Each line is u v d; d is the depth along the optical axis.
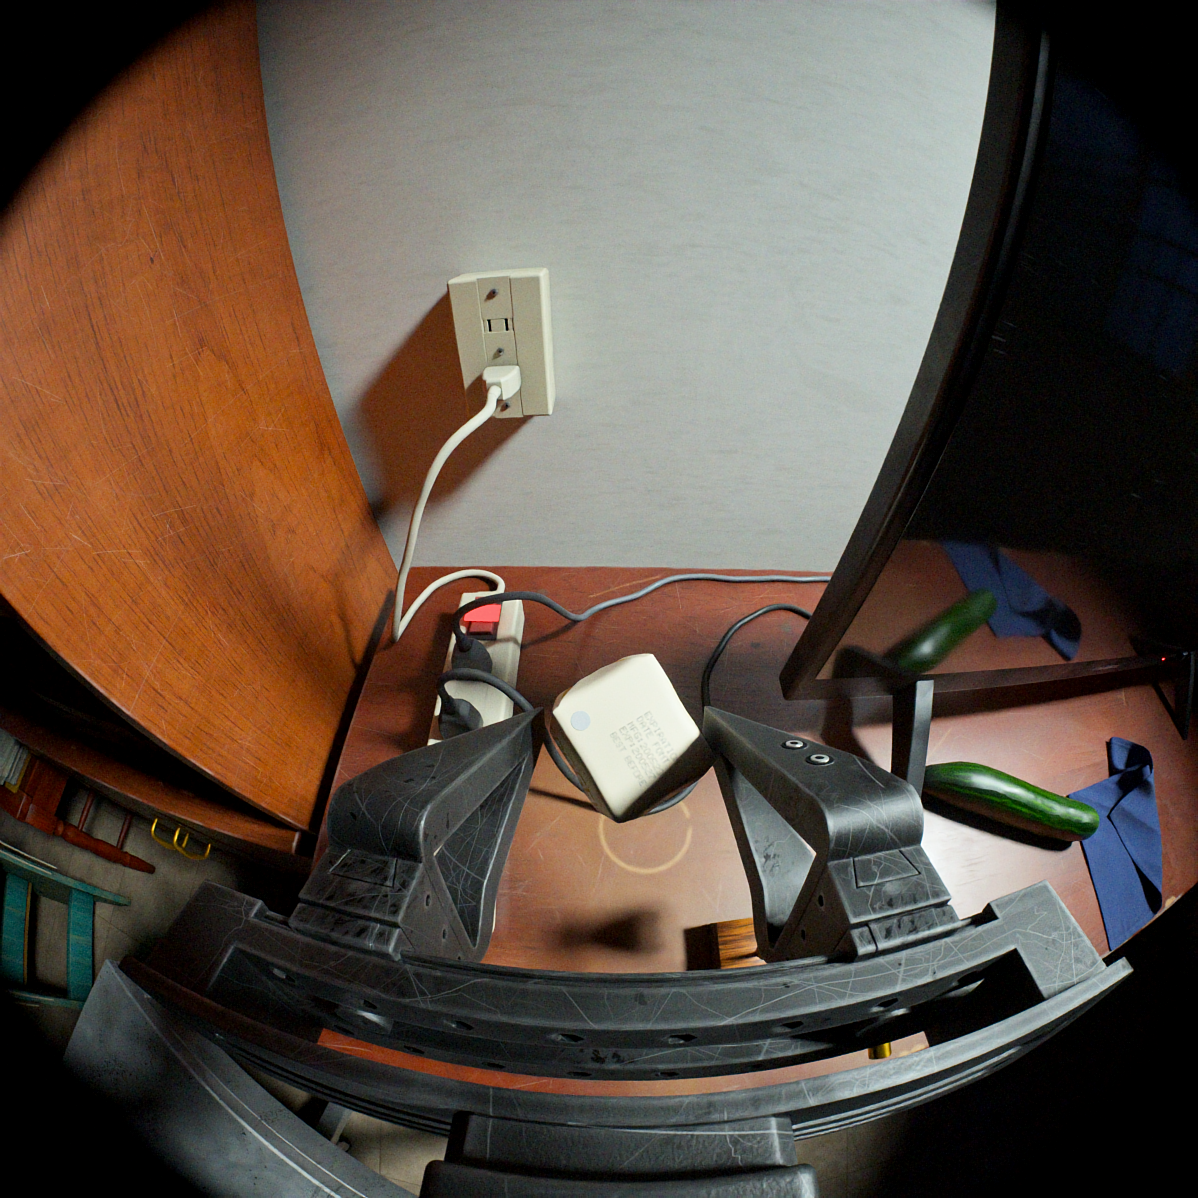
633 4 0.132
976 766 0.260
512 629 0.351
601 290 0.298
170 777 0.325
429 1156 0.408
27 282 0.061
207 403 0.200
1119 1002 0.402
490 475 0.427
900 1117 0.418
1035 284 0.086
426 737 0.322
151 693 0.170
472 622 0.347
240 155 0.151
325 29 0.117
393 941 0.050
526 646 0.382
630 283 0.293
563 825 0.282
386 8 0.116
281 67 0.130
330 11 0.106
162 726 0.175
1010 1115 0.329
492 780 0.096
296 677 0.312
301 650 0.321
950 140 0.170
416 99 0.177
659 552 0.502
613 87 0.182
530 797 0.295
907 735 0.268
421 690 0.350
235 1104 0.109
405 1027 0.053
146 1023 0.119
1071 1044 0.390
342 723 0.378
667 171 0.228
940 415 0.129
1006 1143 0.279
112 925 0.560
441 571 0.442
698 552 0.501
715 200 0.242
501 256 0.276
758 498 0.443
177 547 0.191
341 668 0.382
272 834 0.307
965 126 0.157
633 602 0.416
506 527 0.477
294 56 0.127
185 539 0.197
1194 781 0.226
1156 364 0.088
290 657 0.306
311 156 0.194
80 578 0.125
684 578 0.431
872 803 0.064
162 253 0.131
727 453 0.406
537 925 0.236
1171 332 0.075
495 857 0.096
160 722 0.174
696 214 0.251
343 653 0.387
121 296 0.116
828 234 0.250
